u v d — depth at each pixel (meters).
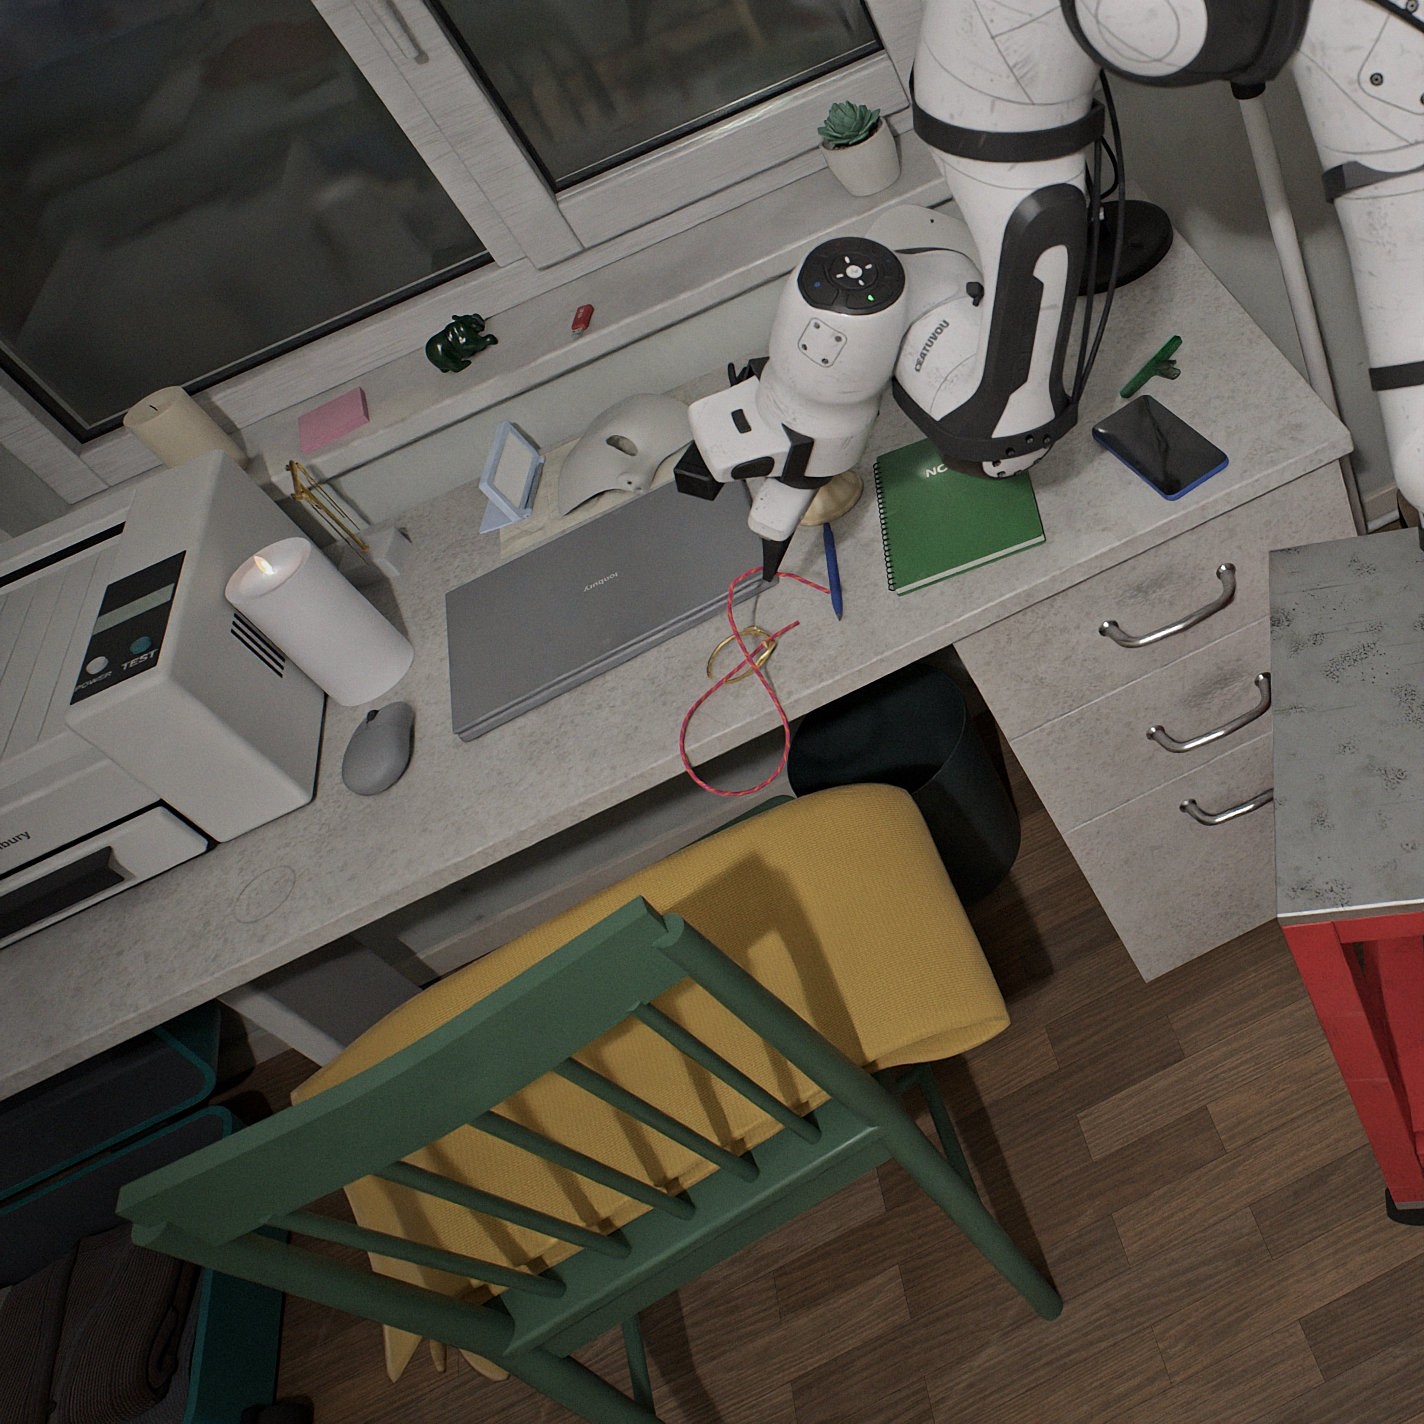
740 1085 1.133
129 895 1.320
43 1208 1.864
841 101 1.677
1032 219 0.863
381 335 1.670
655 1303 1.689
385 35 1.468
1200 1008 1.765
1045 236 0.874
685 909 1.395
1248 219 1.861
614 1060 1.343
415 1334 1.249
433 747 1.350
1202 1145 1.644
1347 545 1.307
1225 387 1.407
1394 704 1.166
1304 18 0.710
